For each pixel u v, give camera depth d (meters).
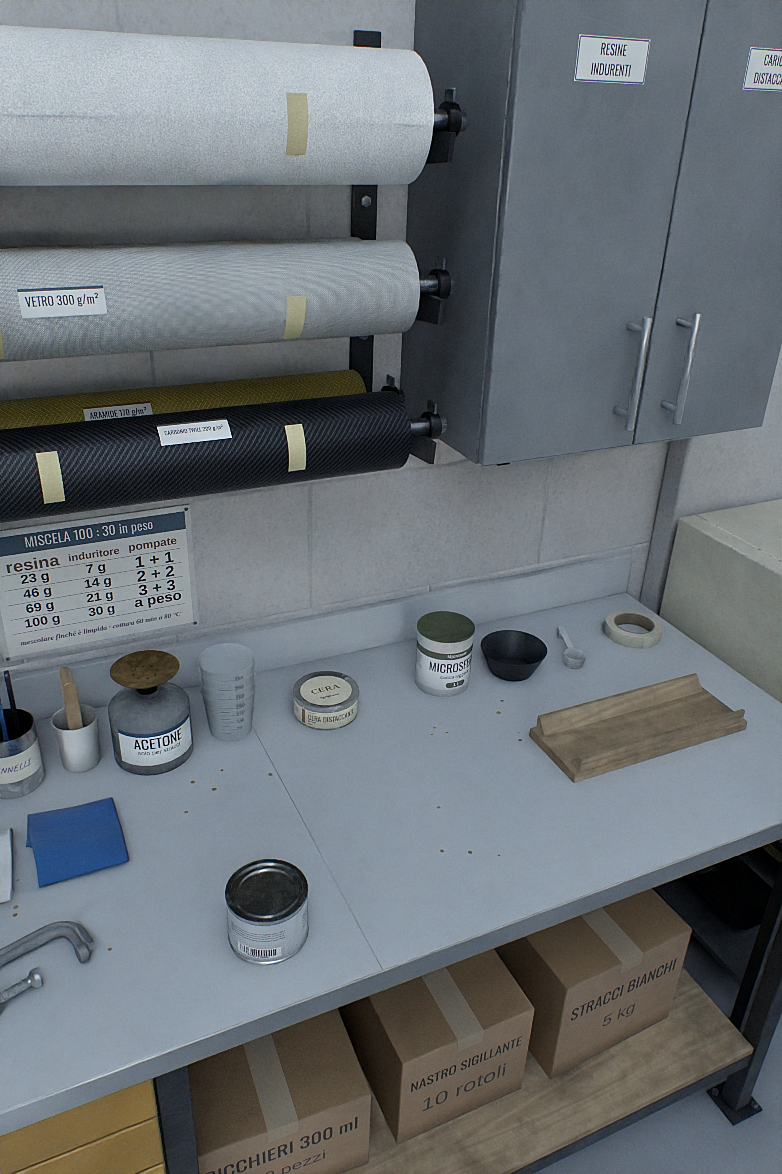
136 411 1.246
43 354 1.031
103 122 0.923
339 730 1.524
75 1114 1.009
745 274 1.392
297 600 1.660
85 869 1.220
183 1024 1.035
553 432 1.371
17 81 0.880
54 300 0.990
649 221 1.276
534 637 1.717
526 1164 1.596
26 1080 0.971
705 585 1.827
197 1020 1.041
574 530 1.874
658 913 1.754
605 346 1.340
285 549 1.600
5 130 0.892
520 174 1.162
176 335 1.072
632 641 1.781
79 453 1.091
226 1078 1.494
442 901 1.207
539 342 1.288
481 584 1.809
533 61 1.103
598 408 1.387
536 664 1.643
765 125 1.286
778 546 1.754
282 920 1.080
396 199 1.403
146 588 1.510
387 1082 1.590
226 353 1.398
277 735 1.507
